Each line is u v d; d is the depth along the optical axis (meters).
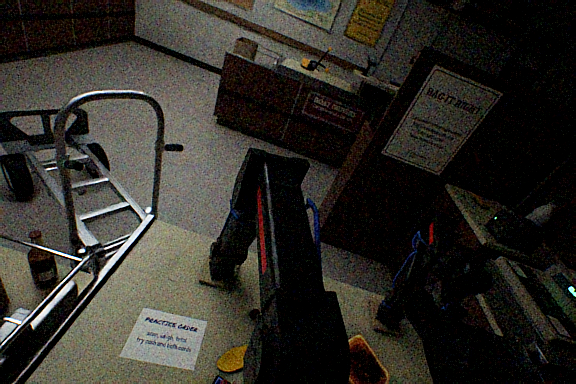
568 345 1.006
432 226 0.780
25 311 0.825
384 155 1.802
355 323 0.750
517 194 1.837
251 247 1.989
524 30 3.916
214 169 2.577
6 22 2.643
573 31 3.855
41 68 2.959
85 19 3.509
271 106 3.081
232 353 0.584
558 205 1.616
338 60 4.387
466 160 1.753
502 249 1.389
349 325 0.739
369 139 1.792
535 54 4.049
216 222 2.066
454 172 1.807
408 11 3.959
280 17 4.191
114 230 1.727
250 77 2.939
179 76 4.094
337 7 4.030
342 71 4.495
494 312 1.214
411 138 1.719
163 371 0.525
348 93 2.902
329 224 2.171
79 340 0.520
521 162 1.717
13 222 1.554
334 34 4.226
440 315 0.498
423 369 0.710
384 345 0.727
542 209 1.556
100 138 2.378
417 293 0.494
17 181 1.571
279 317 0.215
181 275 0.690
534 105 1.534
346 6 4.016
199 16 4.316
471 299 1.347
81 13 3.415
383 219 2.081
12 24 2.701
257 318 0.262
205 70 4.700
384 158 1.813
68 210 1.162
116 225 1.760
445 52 4.177
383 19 4.041
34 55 3.068
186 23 4.392
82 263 0.569
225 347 0.594
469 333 0.479
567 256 1.482
